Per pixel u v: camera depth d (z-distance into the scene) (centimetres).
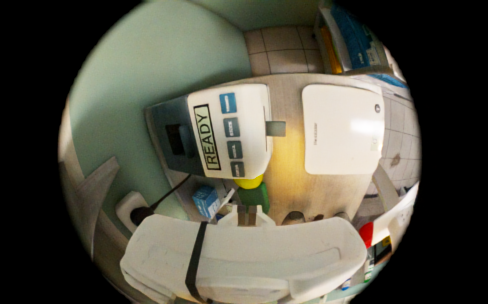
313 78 18.0
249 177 20.1
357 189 22.7
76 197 6.9
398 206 17.4
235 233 9.5
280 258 6.8
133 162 24.1
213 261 6.9
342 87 15.1
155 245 7.3
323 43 50.4
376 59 13.5
